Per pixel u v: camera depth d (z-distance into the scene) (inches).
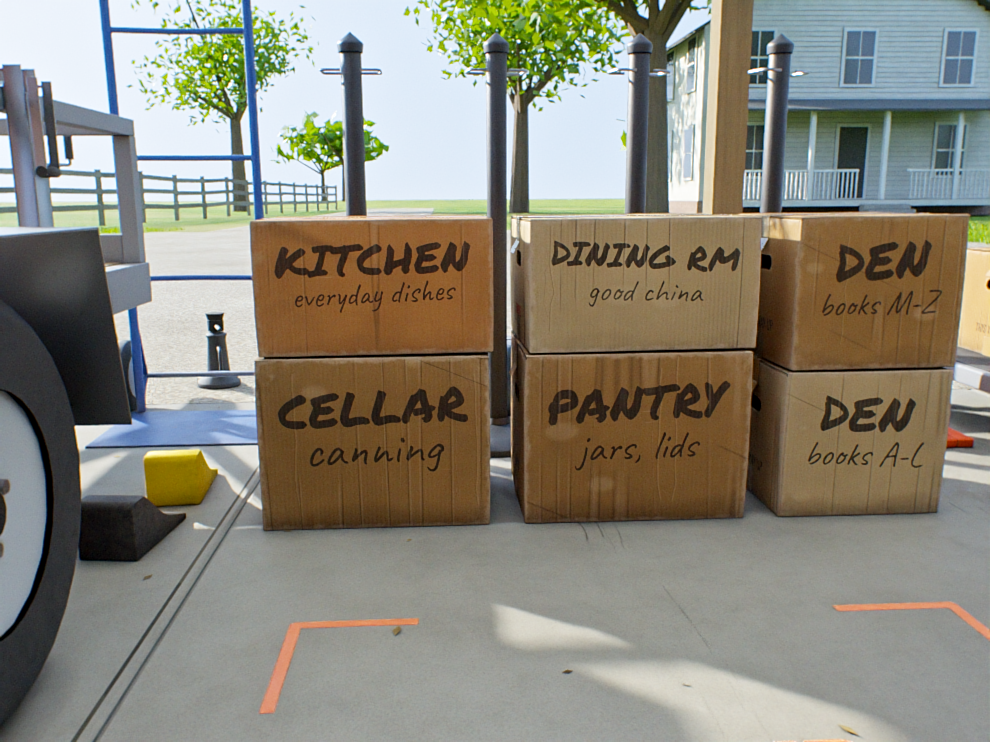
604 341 59.83
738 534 60.00
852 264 59.72
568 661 43.72
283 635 46.50
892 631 46.57
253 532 60.87
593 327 59.56
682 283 59.40
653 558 56.10
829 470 62.54
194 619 48.33
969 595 50.71
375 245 57.68
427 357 59.20
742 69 94.21
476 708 39.75
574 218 57.98
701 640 45.72
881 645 45.13
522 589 51.77
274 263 57.39
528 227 58.34
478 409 60.15
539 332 59.34
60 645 45.62
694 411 61.02
